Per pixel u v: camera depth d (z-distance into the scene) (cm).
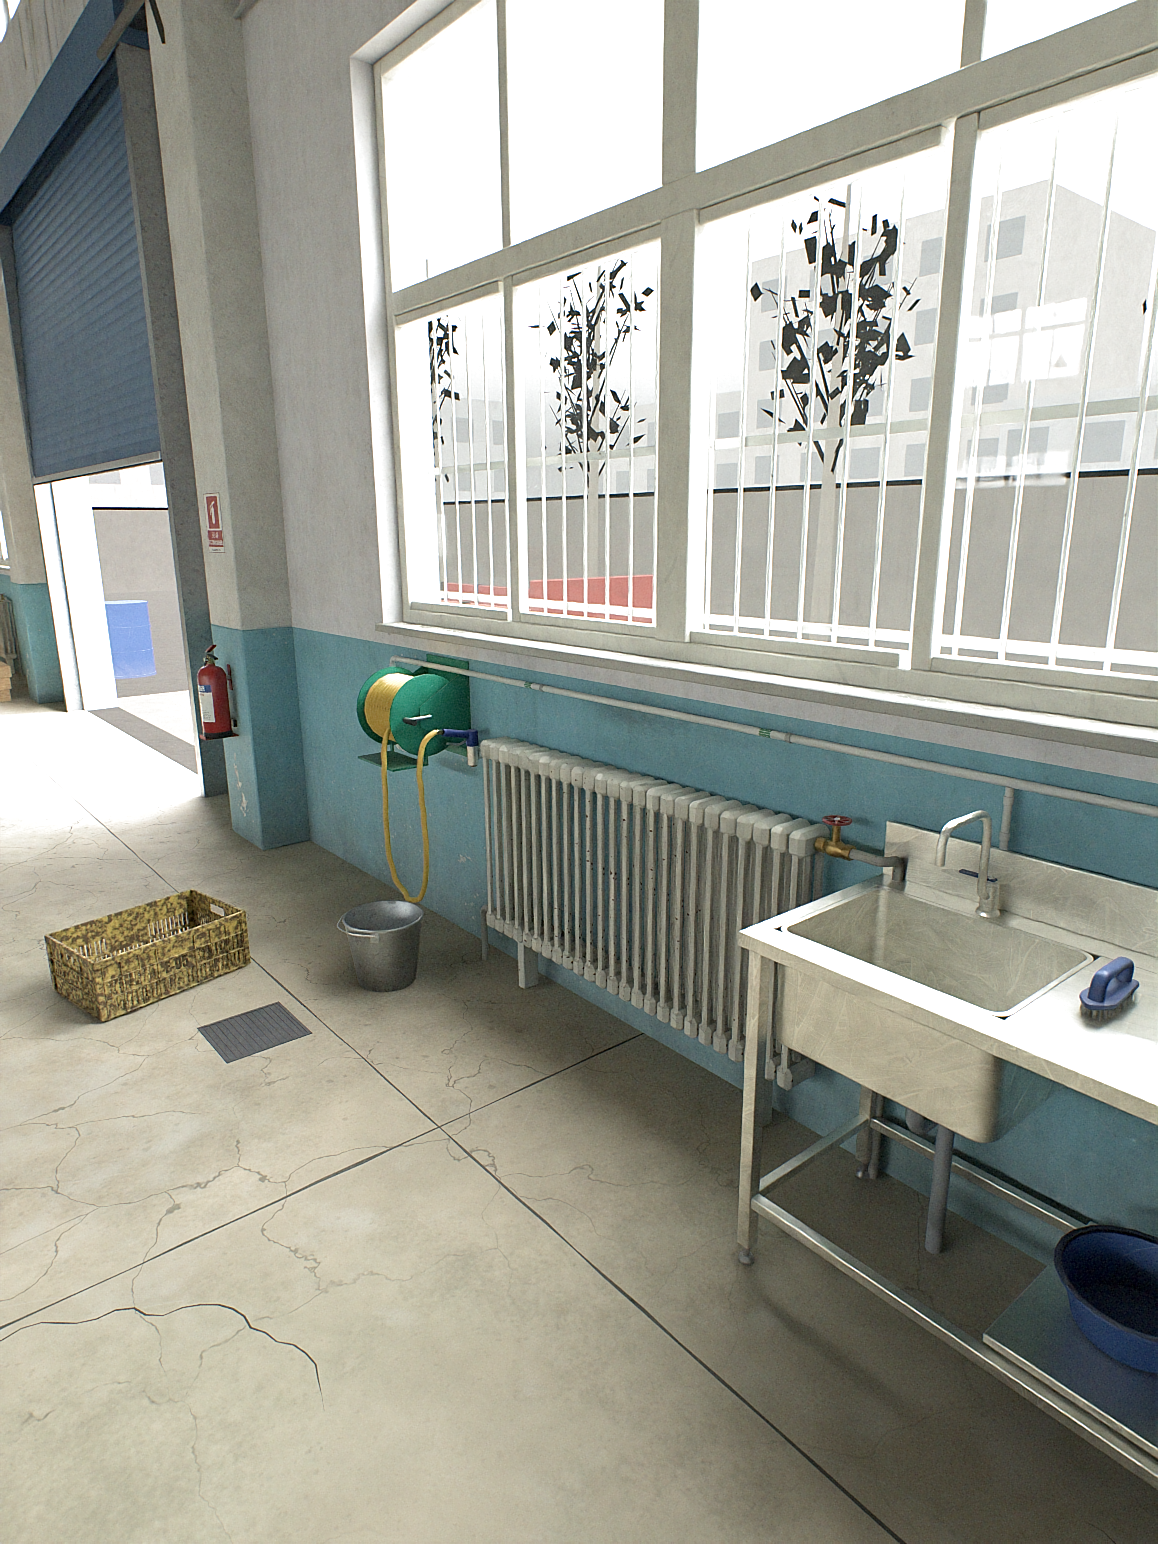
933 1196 225.6
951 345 216.8
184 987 361.2
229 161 442.6
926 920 221.0
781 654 268.3
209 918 394.9
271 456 481.1
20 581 935.5
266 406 474.7
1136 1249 189.3
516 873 347.6
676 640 298.3
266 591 492.7
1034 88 193.6
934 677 232.6
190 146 434.3
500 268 335.3
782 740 255.7
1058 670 210.7
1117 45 180.8
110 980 336.8
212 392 463.6
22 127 687.3
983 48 201.0
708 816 264.7
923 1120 209.3
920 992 177.5
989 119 202.4
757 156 246.3
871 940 231.4
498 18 316.4
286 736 515.0
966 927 213.2
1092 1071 151.5
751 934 203.3
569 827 319.4
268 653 499.7
